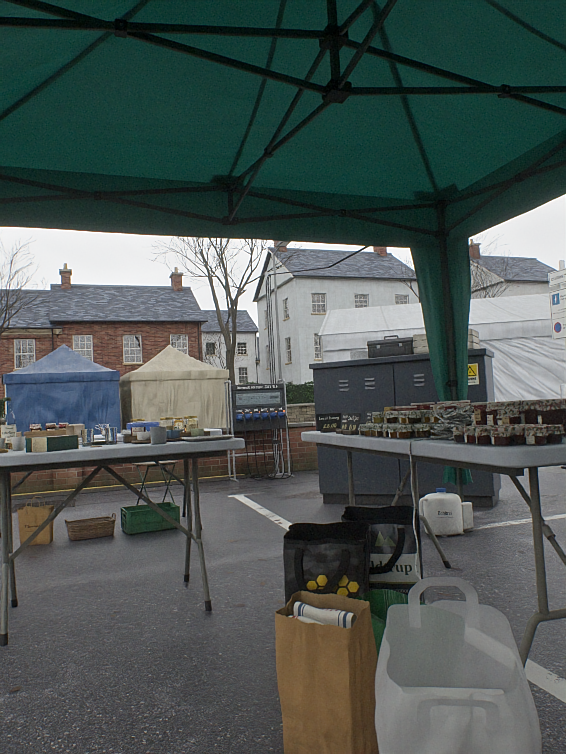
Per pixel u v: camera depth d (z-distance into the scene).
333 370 5.332
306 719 1.423
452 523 3.790
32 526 4.236
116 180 3.370
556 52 2.568
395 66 3.035
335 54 2.134
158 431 2.590
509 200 3.480
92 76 2.756
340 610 1.489
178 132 3.093
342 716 1.357
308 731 1.419
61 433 4.550
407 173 3.758
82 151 3.141
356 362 5.207
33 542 4.234
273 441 7.991
